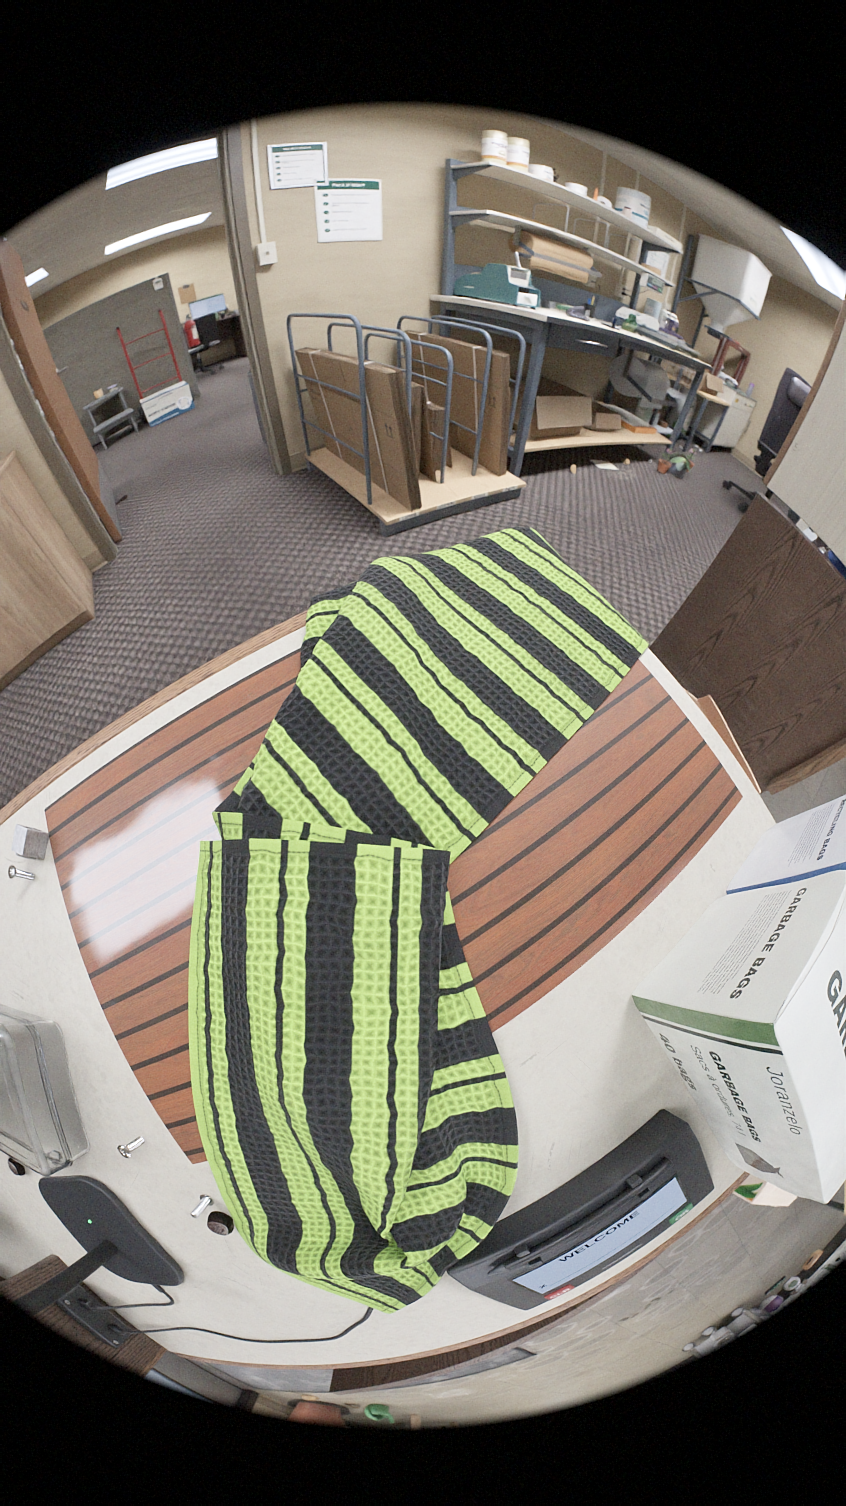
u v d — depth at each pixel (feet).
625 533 4.942
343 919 0.646
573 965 0.693
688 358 3.315
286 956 0.619
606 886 0.750
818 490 1.307
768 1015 0.308
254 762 0.826
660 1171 0.391
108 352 5.093
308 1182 0.509
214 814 0.755
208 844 0.756
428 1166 0.500
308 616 0.974
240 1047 0.605
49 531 3.384
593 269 2.452
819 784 3.413
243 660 0.965
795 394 2.810
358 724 0.813
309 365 3.540
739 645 2.801
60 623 3.977
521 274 2.375
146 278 5.130
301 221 1.509
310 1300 0.329
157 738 0.880
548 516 4.985
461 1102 0.588
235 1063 0.599
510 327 3.149
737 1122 0.387
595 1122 0.558
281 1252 0.379
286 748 0.781
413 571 1.010
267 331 3.101
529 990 0.679
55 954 0.676
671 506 5.461
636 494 5.498
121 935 0.705
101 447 7.472
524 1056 0.631
